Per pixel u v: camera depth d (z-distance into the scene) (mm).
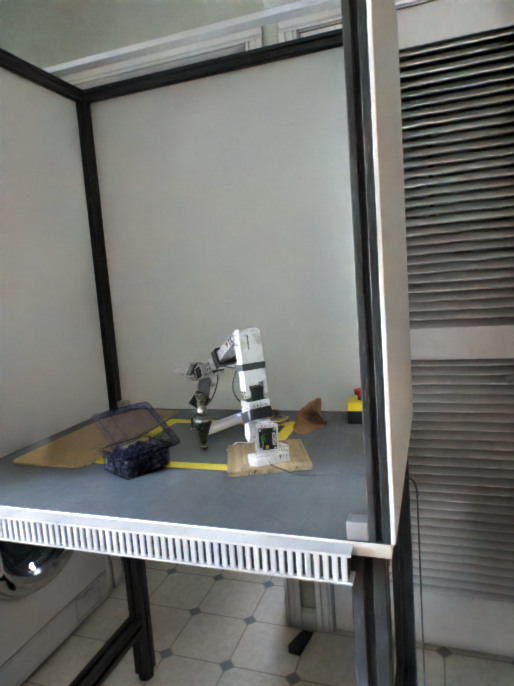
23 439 1241
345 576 671
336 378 1351
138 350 1542
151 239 1477
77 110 1466
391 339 716
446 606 1648
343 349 1334
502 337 1487
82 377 1456
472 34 1413
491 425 1544
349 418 1237
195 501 859
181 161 1413
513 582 1578
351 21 607
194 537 742
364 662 722
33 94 1310
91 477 1007
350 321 1318
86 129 1465
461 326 1523
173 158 1420
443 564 1646
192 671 1657
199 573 2219
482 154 1449
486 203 1469
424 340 1560
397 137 1027
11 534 862
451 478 1603
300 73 1276
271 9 1120
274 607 1950
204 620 1905
